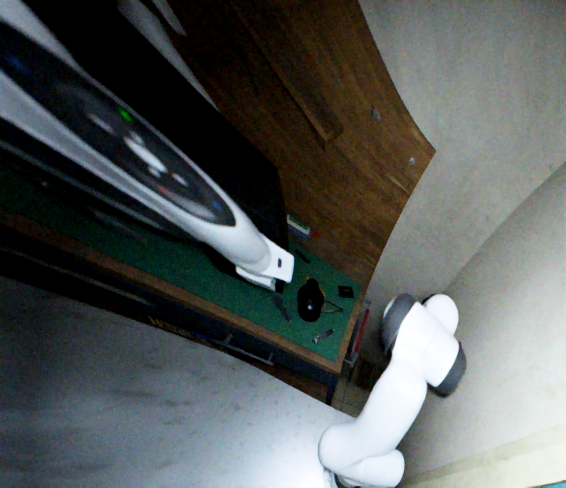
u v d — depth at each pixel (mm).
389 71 467
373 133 535
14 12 232
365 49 446
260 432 511
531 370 533
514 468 429
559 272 529
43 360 370
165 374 414
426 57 453
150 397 398
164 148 232
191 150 371
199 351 448
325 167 590
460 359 430
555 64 461
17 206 389
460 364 429
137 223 440
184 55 509
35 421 356
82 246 402
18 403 355
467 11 423
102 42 357
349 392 1512
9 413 352
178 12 481
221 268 483
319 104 471
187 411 416
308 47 458
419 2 421
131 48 374
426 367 405
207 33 483
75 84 215
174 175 235
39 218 393
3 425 349
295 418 618
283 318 599
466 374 767
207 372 448
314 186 629
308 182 618
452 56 451
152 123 354
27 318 377
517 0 419
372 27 440
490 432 597
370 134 536
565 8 429
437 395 906
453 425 753
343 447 419
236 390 479
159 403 401
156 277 429
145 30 455
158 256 438
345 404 1467
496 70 462
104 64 349
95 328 396
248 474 463
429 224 858
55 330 382
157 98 369
